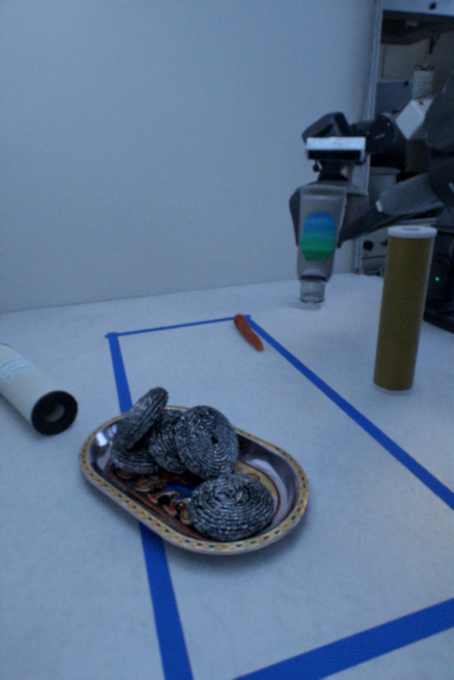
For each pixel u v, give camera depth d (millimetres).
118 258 1159
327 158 707
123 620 360
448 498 476
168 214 1159
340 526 444
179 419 541
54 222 1081
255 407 660
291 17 1085
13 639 348
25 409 594
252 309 1085
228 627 352
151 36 1007
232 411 651
